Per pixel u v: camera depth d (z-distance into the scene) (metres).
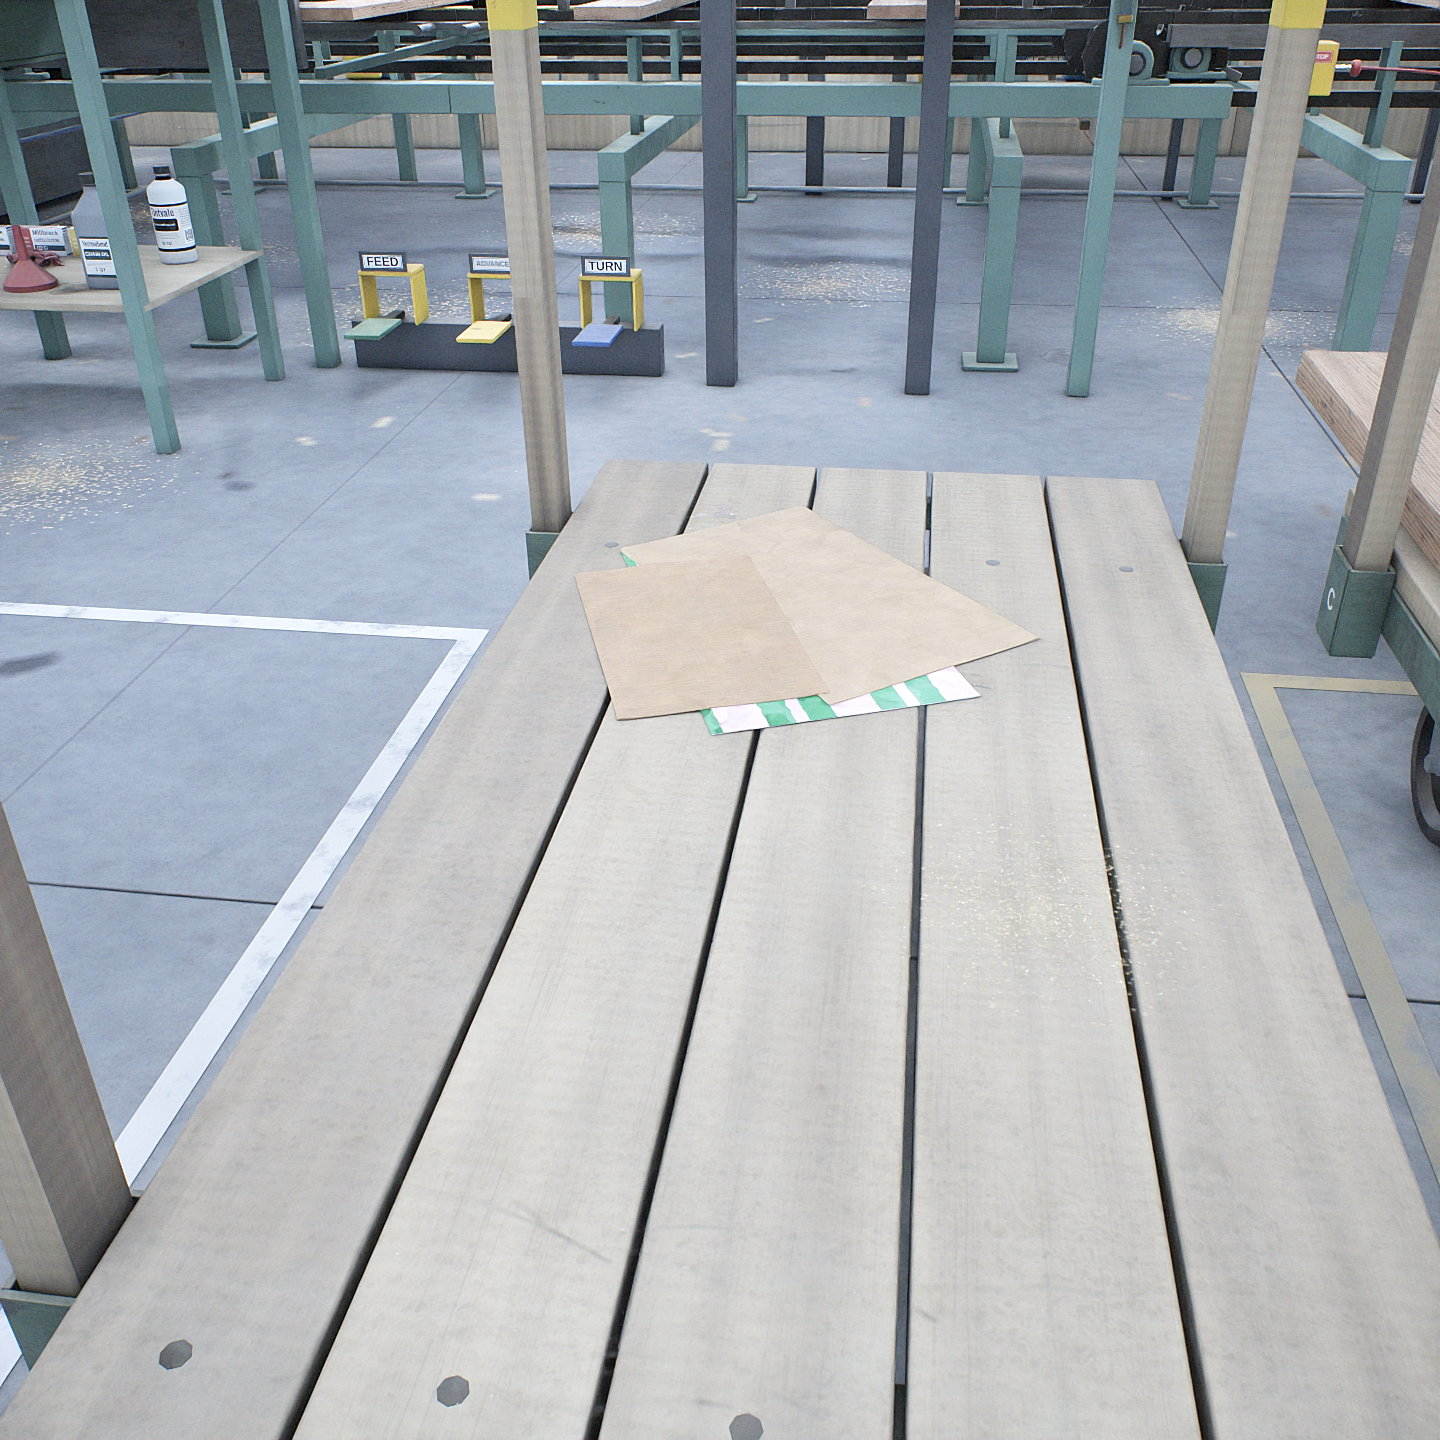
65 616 2.261
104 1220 0.792
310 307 3.449
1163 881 1.064
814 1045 0.912
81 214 2.853
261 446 2.997
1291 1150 0.830
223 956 1.510
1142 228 5.003
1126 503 1.752
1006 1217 0.790
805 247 4.772
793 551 1.622
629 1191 0.809
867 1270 0.760
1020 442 2.968
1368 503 1.572
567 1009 0.945
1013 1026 0.926
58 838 1.710
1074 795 1.169
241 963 1.497
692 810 1.155
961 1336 0.724
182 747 1.897
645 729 1.272
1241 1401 0.690
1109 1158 0.826
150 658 2.130
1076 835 1.118
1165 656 1.388
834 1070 0.892
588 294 3.377
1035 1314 0.734
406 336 3.466
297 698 2.014
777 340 3.713
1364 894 1.584
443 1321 0.735
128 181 5.905
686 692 1.327
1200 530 1.609
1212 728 1.263
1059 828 1.127
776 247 4.777
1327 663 2.075
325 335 3.480
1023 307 4.001
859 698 1.315
